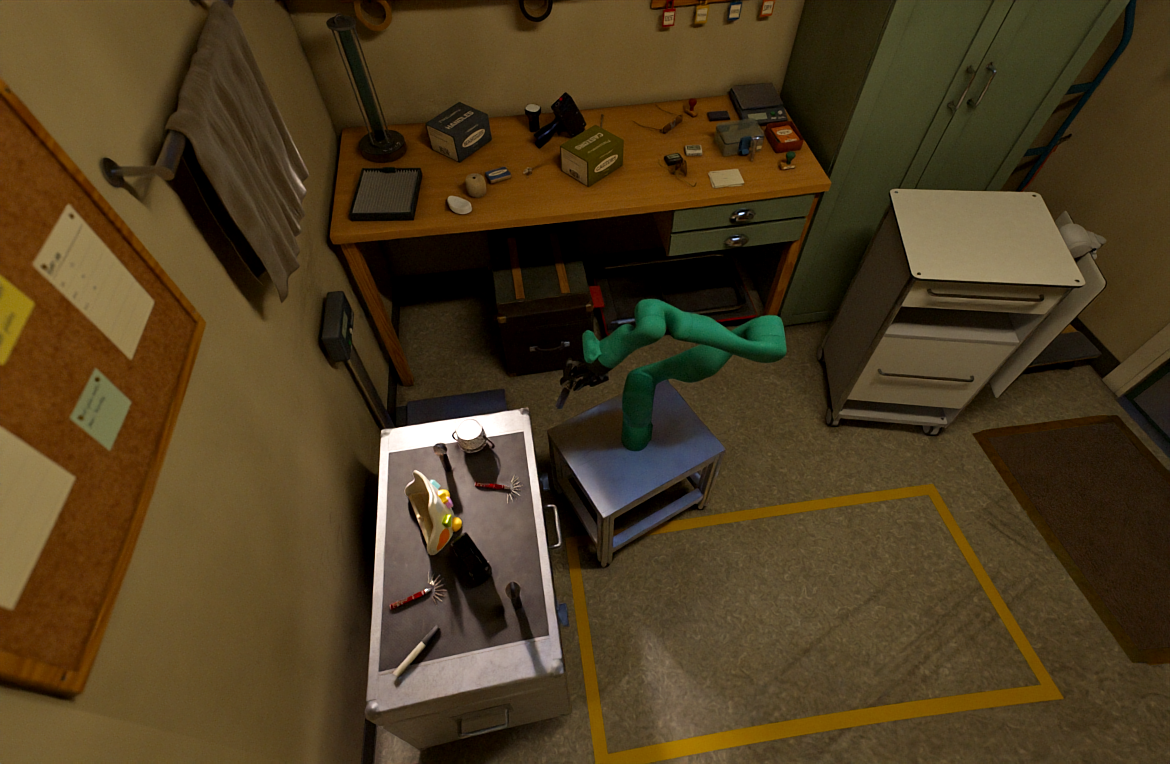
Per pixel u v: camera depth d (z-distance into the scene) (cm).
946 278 185.9
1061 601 217.0
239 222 123.7
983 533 230.8
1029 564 224.3
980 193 209.5
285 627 141.0
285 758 136.1
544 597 154.6
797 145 226.9
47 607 79.8
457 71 228.0
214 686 112.9
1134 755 192.2
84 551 85.9
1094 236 196.9
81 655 83.8
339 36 200.9
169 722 100.9
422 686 143.0
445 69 226.9
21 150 86.2
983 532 231.0
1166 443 253.7
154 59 122.9
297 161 161.7
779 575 220.4
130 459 96.1
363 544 200.6
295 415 159.7
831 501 237.6
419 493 169.8
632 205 210.5
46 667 78.3
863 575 220.8
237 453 128.8
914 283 190.0
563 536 228.7
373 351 243.0
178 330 112.5
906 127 215.4
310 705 150.0
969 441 254.1
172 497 106.5
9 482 76.5
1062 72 209.9
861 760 188.5
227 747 115.5
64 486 83.8
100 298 94.9
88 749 85.7
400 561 160.3
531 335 253.9
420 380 272.8
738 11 225.0
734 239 229.1
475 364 278.3
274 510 141.7
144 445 99.5
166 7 131.1
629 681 199.8
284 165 152.4
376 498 221.0
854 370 231.4
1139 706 199.5
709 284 292.5
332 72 222.3
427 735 168.3
